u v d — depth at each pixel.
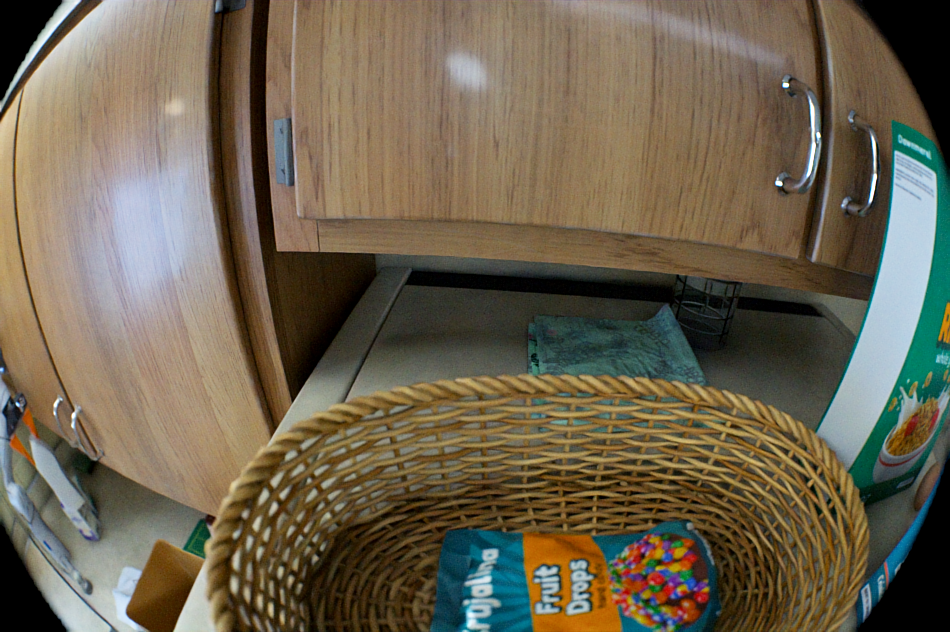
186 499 0.492
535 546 0.196
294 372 0.385
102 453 0.493
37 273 0.338
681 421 0.306
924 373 0.128
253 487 0.169
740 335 0.447
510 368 0.392
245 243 0.308
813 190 0.236
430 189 0.262
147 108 0.241
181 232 0.291
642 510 0.238
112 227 0.295
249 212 0.296
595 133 0.234
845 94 0.176
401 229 0.293
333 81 0.233
